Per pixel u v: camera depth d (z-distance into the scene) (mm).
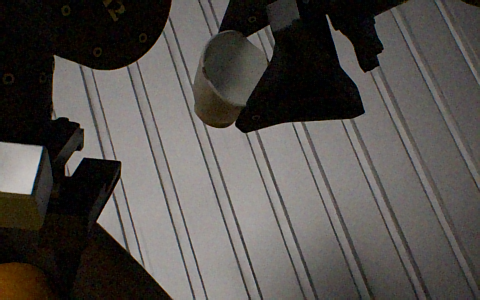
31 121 417
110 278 539
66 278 480
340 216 751
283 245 740
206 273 732
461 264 736
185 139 796
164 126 804
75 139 456
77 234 397
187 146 792
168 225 755
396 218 746
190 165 782
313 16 494
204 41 847
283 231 759
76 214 395
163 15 369
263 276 728
